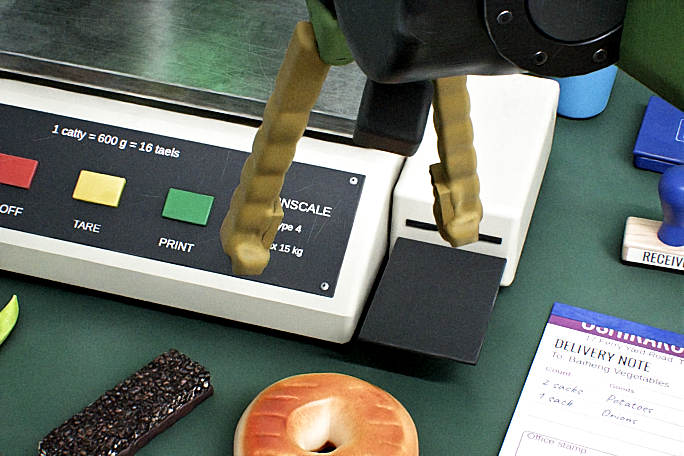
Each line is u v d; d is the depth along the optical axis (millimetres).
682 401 948
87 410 902
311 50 616
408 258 986
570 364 969
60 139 1014
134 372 953
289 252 967
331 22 585
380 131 543
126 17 1087
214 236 976
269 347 975
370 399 887
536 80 1086
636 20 414
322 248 966
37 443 905
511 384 957
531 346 984
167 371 926
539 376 960
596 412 938
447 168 697
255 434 864
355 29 457
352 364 966
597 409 940
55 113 1024
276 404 881
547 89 1077
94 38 1064
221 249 972
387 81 441
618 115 1189
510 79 1085
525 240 1067
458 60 428
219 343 976
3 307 995
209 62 1046
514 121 1046
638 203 1104
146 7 1098
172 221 983
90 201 992
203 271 969
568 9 414
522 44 417
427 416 933
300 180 986
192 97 1002
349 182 982
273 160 664
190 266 970
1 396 933
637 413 938
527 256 1054
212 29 1079
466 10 410
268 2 1109
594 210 1096
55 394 936
